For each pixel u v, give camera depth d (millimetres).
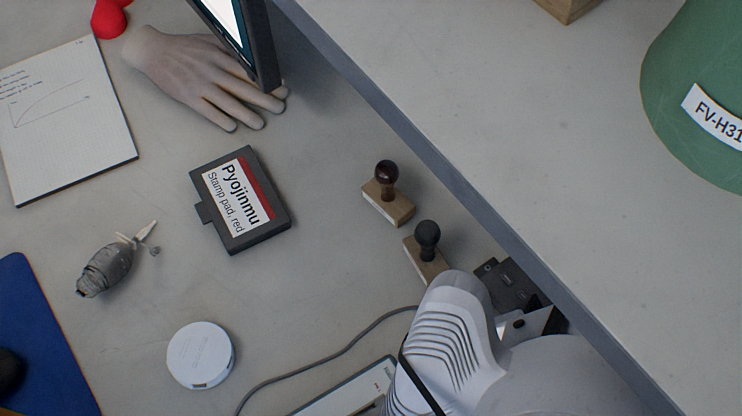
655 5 386
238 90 1013
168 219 957
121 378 863
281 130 1011
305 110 1024
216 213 938
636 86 362
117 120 1025
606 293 314
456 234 926
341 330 877
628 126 352
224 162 972
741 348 300
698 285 313
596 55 372
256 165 967
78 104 1042
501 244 345
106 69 1077
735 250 320
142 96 1050
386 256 917
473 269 903
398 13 391
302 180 973
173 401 847
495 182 342
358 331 875
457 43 380
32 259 941
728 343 301
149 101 1046
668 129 343
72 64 1076
